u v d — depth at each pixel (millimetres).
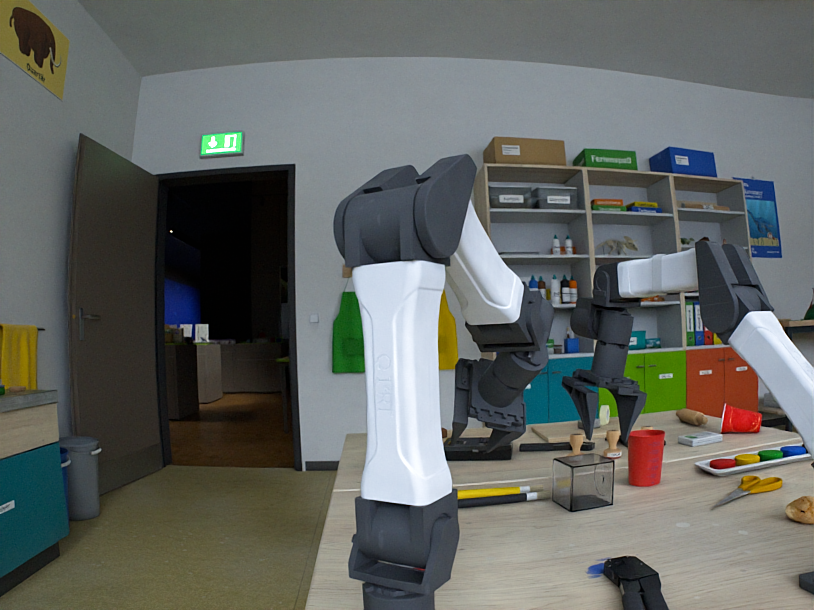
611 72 4154
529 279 3850
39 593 1609
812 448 523
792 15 3112
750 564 538
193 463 3974
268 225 12553
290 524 2619
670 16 3226
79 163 2796
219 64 3895
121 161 3238
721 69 3909
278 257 12535
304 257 3912
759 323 607
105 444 2972
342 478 1153
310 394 3869
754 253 4162
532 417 3539
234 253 18393
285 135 3944
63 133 2773
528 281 3849
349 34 3642
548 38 3701
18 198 2364
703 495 827
